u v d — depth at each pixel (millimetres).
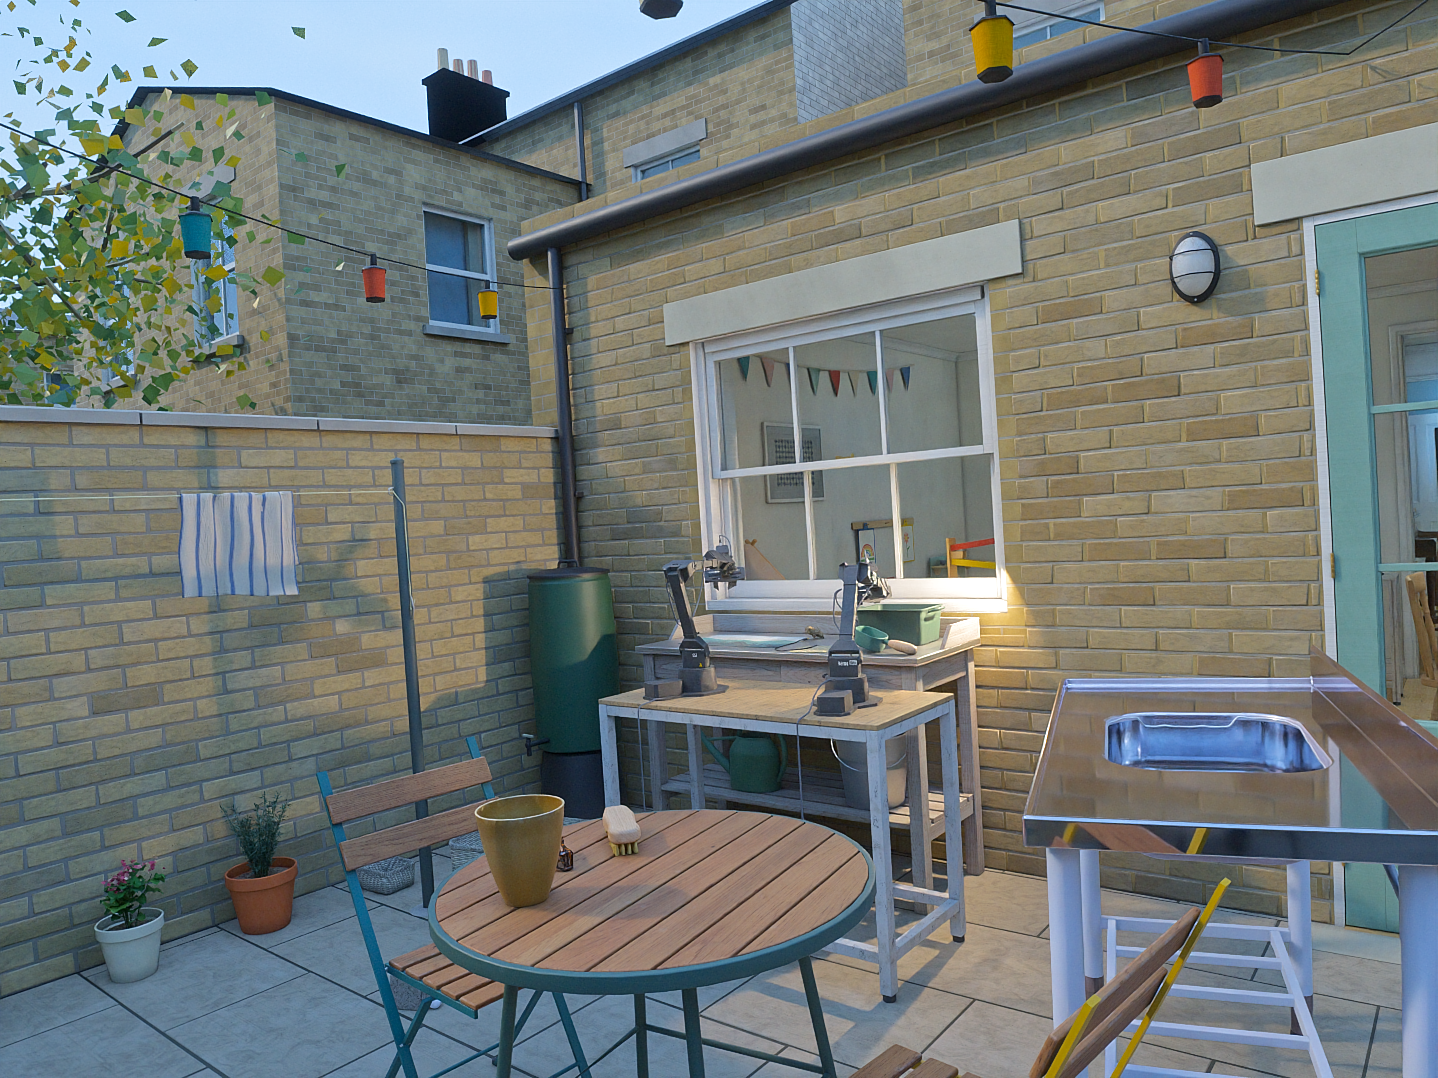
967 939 3032
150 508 3370
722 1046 1939
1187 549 3131
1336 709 2084
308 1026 2715
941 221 3594
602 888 1685
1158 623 3200
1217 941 2886
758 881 1672
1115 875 3328
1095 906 2490
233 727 3570
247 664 3620
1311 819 1413
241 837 3408
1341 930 2882
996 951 2935
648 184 4461
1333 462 2866
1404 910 1344
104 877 3209
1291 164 2874
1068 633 3387
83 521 3203
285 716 3730
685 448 4413
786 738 4153
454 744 4330
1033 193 3374
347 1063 2512
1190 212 3067
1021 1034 2459
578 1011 2729
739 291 4163
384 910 3561
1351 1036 2323
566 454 4787
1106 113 3206
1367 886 2863
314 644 3831
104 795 3219
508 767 4557
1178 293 3087
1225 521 3058
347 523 3965
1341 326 2832
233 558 3030
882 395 3856
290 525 3185
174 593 3427
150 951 3073
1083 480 3326
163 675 3383
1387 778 1578
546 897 1642
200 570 2956
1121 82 3173
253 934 3379
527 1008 2338
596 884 1703
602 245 4662
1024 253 3406
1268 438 2969
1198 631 3126
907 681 3226
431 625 4260
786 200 4008
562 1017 2265
